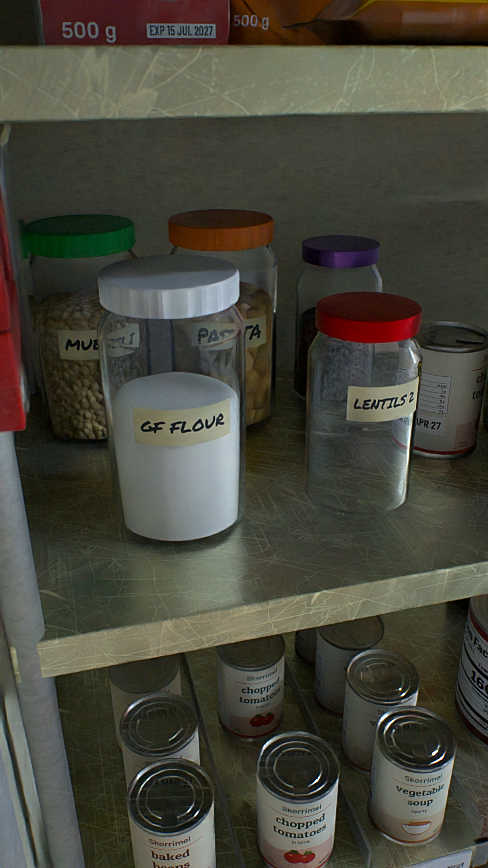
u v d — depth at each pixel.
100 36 0.459
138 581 0.532
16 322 0.332
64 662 0.489
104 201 0.792
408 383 0.555
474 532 0.586
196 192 0.813
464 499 0.630
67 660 0.489
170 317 0.489
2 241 0.349
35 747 0.515
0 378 0.298
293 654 0.957
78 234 0.634
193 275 0.510
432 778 0.678
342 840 0.727
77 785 0.784
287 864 0.686
